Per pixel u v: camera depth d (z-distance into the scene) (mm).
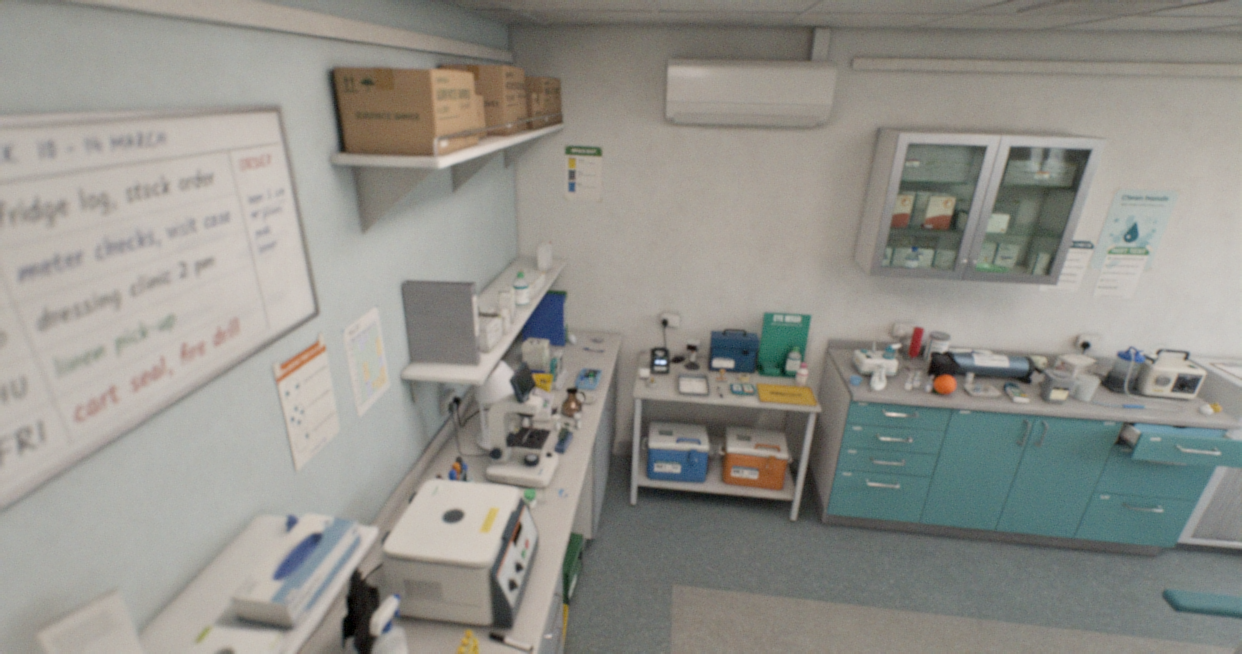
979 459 3067
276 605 1094
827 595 2941
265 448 1417
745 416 3792
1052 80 2854
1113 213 3051
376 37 1739
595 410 2794
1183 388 2970
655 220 3365
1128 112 2867
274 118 1362
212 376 1221
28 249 864
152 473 1107
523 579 1740
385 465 2040
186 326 1155
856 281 3359
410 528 1676
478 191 2785
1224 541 3237
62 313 919
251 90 1291
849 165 3120
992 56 2846
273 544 1317
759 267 3397
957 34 2828
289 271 1453
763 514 3490
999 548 3270
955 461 3089
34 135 861
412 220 2116
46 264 890
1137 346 3305
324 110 1556
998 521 3202
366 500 1924
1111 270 3162
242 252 1291
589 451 2483
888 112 2998
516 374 2122
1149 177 2966
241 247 1287
